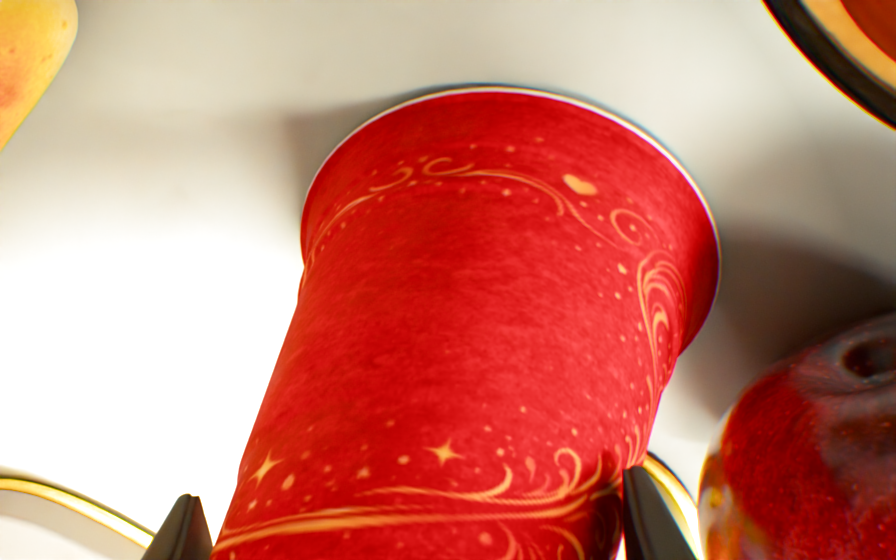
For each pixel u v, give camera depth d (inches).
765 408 7.79
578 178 7.98
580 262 7.49
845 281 8.70
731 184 8.46
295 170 9.48
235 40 8.83
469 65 8.44
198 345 11.07
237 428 11.67
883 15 4.24
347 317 7.30
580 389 6.85
